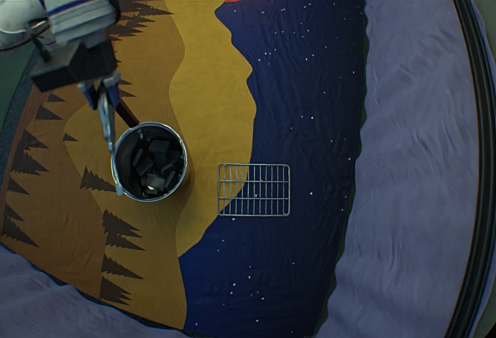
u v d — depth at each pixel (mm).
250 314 735
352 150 865
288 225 805
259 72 917
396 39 701
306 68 927
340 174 845
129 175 721
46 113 862
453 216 346
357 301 592
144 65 912
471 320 198
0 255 642
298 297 751
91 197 801
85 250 758
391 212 570
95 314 629
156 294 739
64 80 258
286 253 784
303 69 926
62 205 788
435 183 433
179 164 764
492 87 275
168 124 865
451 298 278
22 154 821
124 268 754
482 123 280
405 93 626
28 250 738
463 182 347
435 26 482
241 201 818
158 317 720
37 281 642
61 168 817
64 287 684
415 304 354
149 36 942
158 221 794
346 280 679
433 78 485
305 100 899
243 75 912
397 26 698
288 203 817
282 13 983
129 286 740
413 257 433
